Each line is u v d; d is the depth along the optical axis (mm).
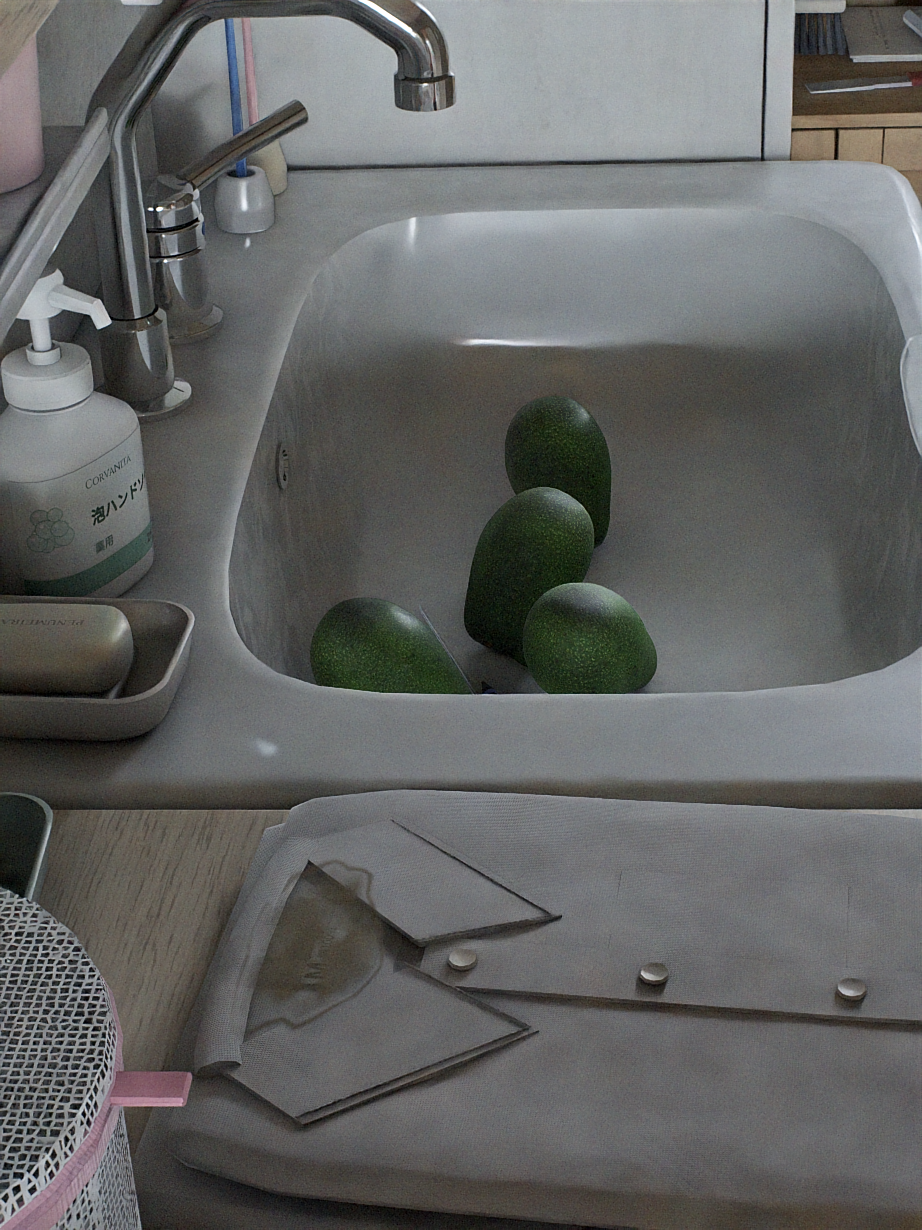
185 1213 709
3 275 868
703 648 1312
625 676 1225
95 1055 600
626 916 793
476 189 1525
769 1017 746
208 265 1331
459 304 1520
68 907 867
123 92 1154
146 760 951
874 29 2495
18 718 956
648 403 1527
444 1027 745
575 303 1518
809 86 2348
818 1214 671
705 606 1352
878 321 1378
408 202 1509
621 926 788
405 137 1573
